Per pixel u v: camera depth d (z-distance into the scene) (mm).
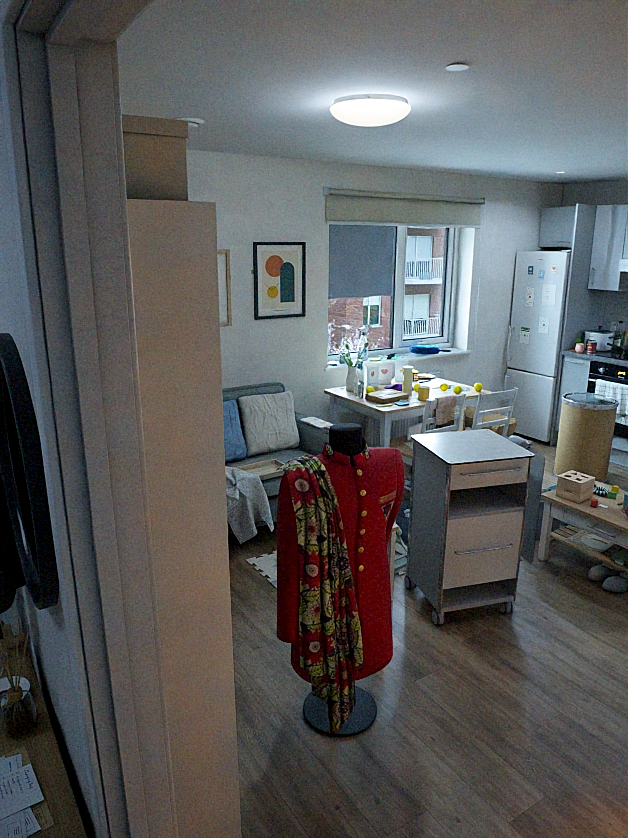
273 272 4361
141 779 927
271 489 3712
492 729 2349
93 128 691
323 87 2301
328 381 4865
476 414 4115
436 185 4989
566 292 5341
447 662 2740
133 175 1244
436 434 3135
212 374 1322
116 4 564
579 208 5124
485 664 2724
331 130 3189
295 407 4753
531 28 1630
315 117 2858
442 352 5513
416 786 2096
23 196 674
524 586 3354
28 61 640
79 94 675
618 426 5070
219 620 1486
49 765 1213
